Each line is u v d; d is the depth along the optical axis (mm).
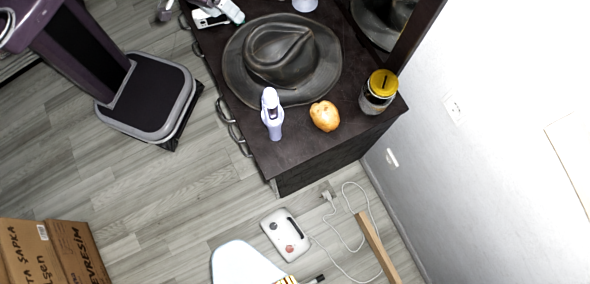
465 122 800
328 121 930
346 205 1736
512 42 544
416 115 1022
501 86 625
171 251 1663
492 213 851
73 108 1827
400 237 1703
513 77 582
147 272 1634
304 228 1706
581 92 448
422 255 1549
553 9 429
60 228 1402
